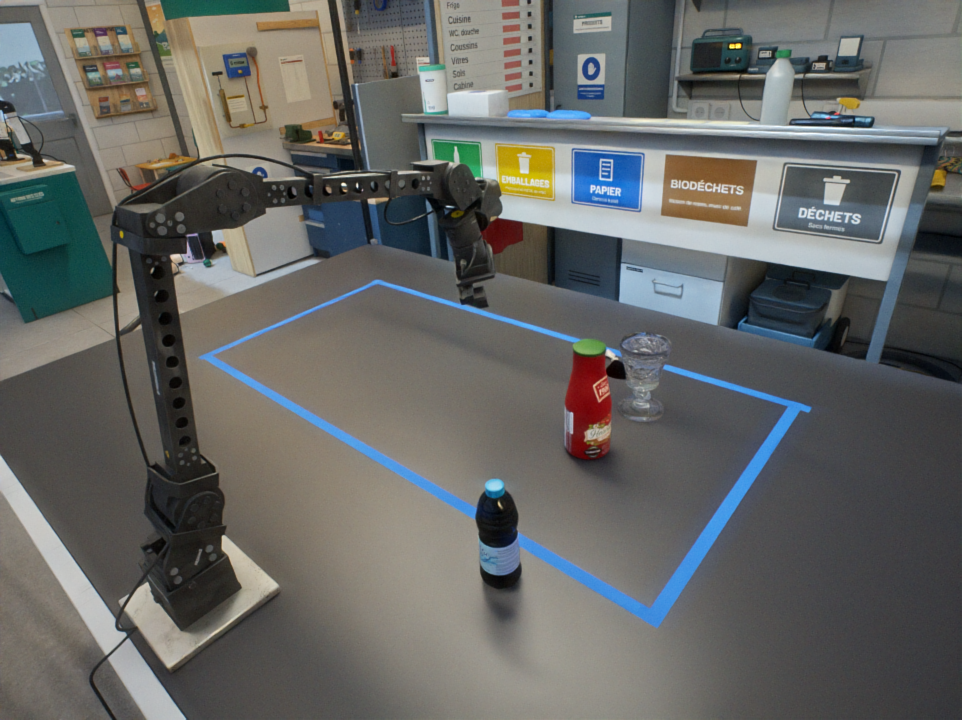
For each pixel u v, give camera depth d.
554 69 3.016
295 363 1.457
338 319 1.664
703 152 1.757
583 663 0.723
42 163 4.106
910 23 2.413
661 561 0.847
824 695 0.667
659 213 1.926
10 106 3.899
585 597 0.805
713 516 0.913
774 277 2.851
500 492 0.762
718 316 2.797
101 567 0.923
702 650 0.726
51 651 1.800
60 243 4.012
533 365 1.356
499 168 2.282
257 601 0.828
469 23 2.546
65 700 1.658
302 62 4.362
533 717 0.672
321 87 4.529
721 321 2.837
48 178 3.983
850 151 1.516
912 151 1.433
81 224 4.197
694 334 1.422
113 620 0.838
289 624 0.805
